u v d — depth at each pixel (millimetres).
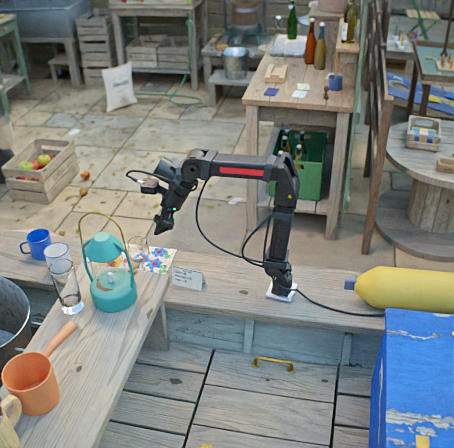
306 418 1452
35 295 1810
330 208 3065
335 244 3168
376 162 2704
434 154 2932
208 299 1608
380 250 3113
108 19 4946
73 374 1233
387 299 1491
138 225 3357
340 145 2809
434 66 3559
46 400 1119
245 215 3422
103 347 1301
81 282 1496
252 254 3106
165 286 1490
